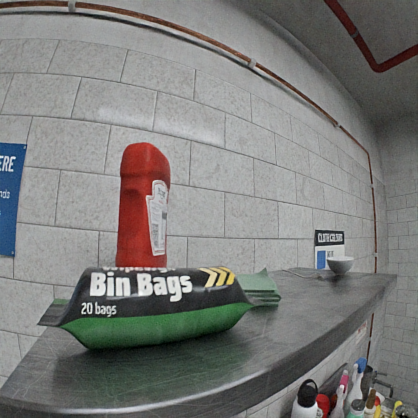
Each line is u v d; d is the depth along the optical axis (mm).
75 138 334
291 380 116
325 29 704
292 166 633
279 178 594
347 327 161
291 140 647
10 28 232
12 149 256
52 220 302
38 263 279
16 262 254
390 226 1260
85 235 333
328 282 336
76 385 70
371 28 592
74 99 334
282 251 572
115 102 380
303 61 792
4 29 222
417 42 507
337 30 685
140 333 113
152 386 86
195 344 140
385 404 468
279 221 576
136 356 113
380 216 1158
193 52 489
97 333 98
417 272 984
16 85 260
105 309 103
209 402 86
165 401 77
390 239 1251
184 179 444
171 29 462
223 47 511
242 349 133
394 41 587
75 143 334
